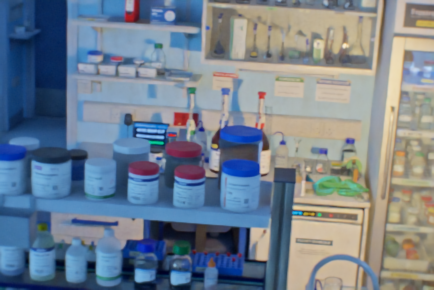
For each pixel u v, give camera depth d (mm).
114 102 5377
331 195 4735
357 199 4672
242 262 2836
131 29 5250
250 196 2555
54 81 9310
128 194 2600
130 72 5080
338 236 4753
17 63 9021
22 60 9185
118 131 5427
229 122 5293
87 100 5389
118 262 2663
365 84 5235
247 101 5316
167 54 5275
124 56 5298
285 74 4975
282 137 5360
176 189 2568
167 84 5036
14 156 2560
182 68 5291
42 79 9314
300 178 4974
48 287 2634
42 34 9184
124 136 5433
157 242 2866
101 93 5370
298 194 4721
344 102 5273
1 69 8637
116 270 2663
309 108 5299
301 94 5279
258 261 2901
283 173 2659
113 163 2591
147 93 5349
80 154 2739
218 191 2730
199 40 5238
